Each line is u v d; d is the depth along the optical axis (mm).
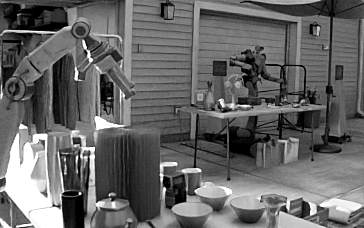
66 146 1406
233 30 7381
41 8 9400
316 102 8919
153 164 1348
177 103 6404
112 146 1283
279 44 8262
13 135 1059
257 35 7811
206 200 1438
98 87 3401
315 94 8280
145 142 1324
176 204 1336
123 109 5731
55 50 1038
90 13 12125
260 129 7962
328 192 4102
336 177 4671
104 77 12254
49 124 3124
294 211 3145
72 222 1183
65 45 1041
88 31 1040
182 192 1396
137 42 5824
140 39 5861
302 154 5850
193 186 1622
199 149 5937
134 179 1313
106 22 12526
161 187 1541
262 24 7879
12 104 1037
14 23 10551
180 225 1316
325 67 9042
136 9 5764
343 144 6677
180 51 6361
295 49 8264
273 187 4232
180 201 1396
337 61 9354
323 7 6837
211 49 7071
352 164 5314
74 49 8316
